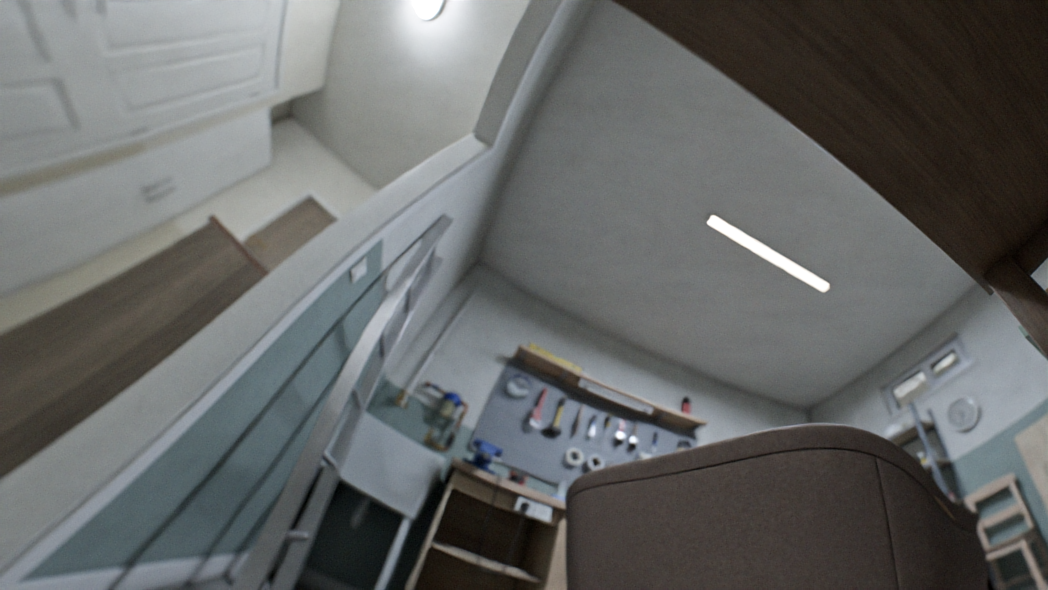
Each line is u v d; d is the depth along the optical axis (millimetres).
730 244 2573
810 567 472
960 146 401
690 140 2223
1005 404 1922
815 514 565
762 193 2385
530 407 2046
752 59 363
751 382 3374
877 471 606
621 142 2231
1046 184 424
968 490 1702
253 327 430
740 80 373
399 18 1797
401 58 1926
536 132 2197
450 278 2157
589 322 2985
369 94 2027
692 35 352
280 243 1450
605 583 610
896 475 591
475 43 1919
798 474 653
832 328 2999
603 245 2592
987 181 423
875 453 641
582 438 2090
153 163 657
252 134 1371
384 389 1462
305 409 674
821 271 2690
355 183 2279
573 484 971
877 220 2479
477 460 1157
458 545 1039
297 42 1468
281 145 1832
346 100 2035
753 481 683
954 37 341
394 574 727
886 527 495
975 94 369
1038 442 1493
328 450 752
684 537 640
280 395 529
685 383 3097
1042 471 1320
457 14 1826
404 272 1152
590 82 2056
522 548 1231
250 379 402
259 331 438
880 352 3197
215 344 328
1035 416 1651
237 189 1323
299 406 635
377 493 778
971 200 437
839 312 2905
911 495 547
